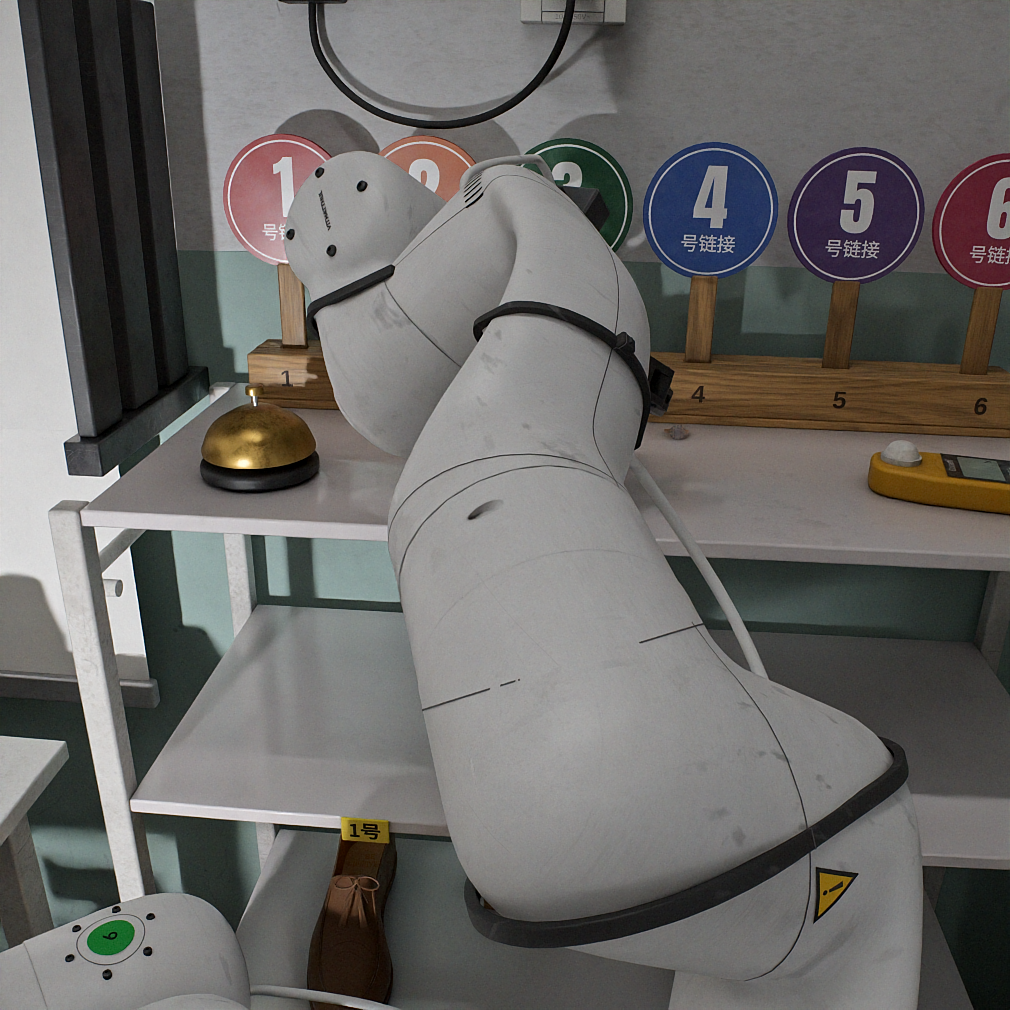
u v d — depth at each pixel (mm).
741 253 804
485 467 301
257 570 1041
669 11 806
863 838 248
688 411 831
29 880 819
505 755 225
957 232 782
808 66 813
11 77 786
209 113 867
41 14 640
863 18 795
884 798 255
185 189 895
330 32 833
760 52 812
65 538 649
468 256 410
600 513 284
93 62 716
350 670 911
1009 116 813
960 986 941
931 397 808
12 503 938
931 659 943
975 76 804
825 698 879
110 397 773
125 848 752
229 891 1223
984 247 785
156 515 641
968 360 820
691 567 998
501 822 220
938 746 813
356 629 981
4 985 406
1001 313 875
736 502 675
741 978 260
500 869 222
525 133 853
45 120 664
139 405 826
